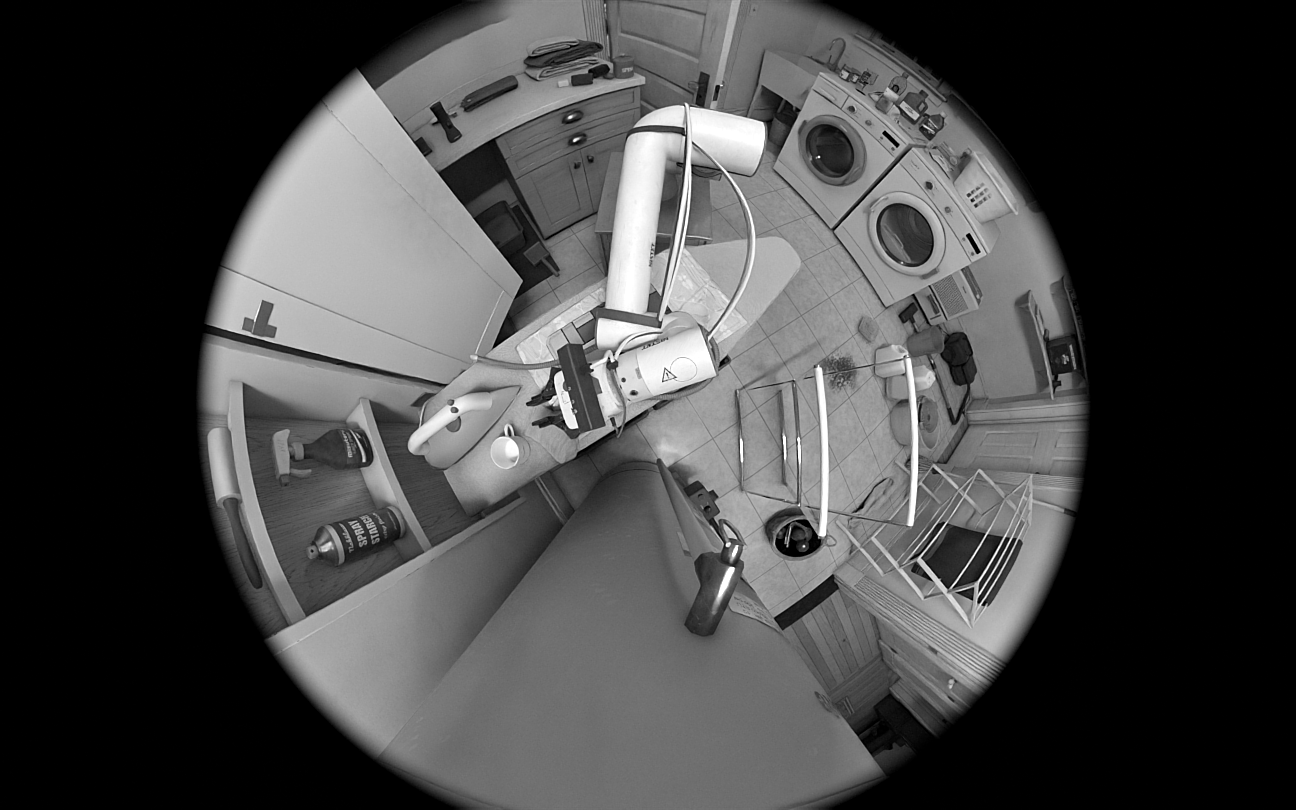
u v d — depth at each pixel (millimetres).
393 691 169
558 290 1509
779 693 128
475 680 133
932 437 1256
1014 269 627
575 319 589
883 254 1230
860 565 1284
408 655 251
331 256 205
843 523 1427
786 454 1428
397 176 239
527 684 129
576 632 196
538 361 585
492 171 1213
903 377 1385
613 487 854
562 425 468
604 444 1456
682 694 126
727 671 152
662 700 120
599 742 82
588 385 382
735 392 1456
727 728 94
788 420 1467
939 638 485
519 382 584
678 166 646
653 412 1467
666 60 597
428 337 501
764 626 244
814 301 1515
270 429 199
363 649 183
